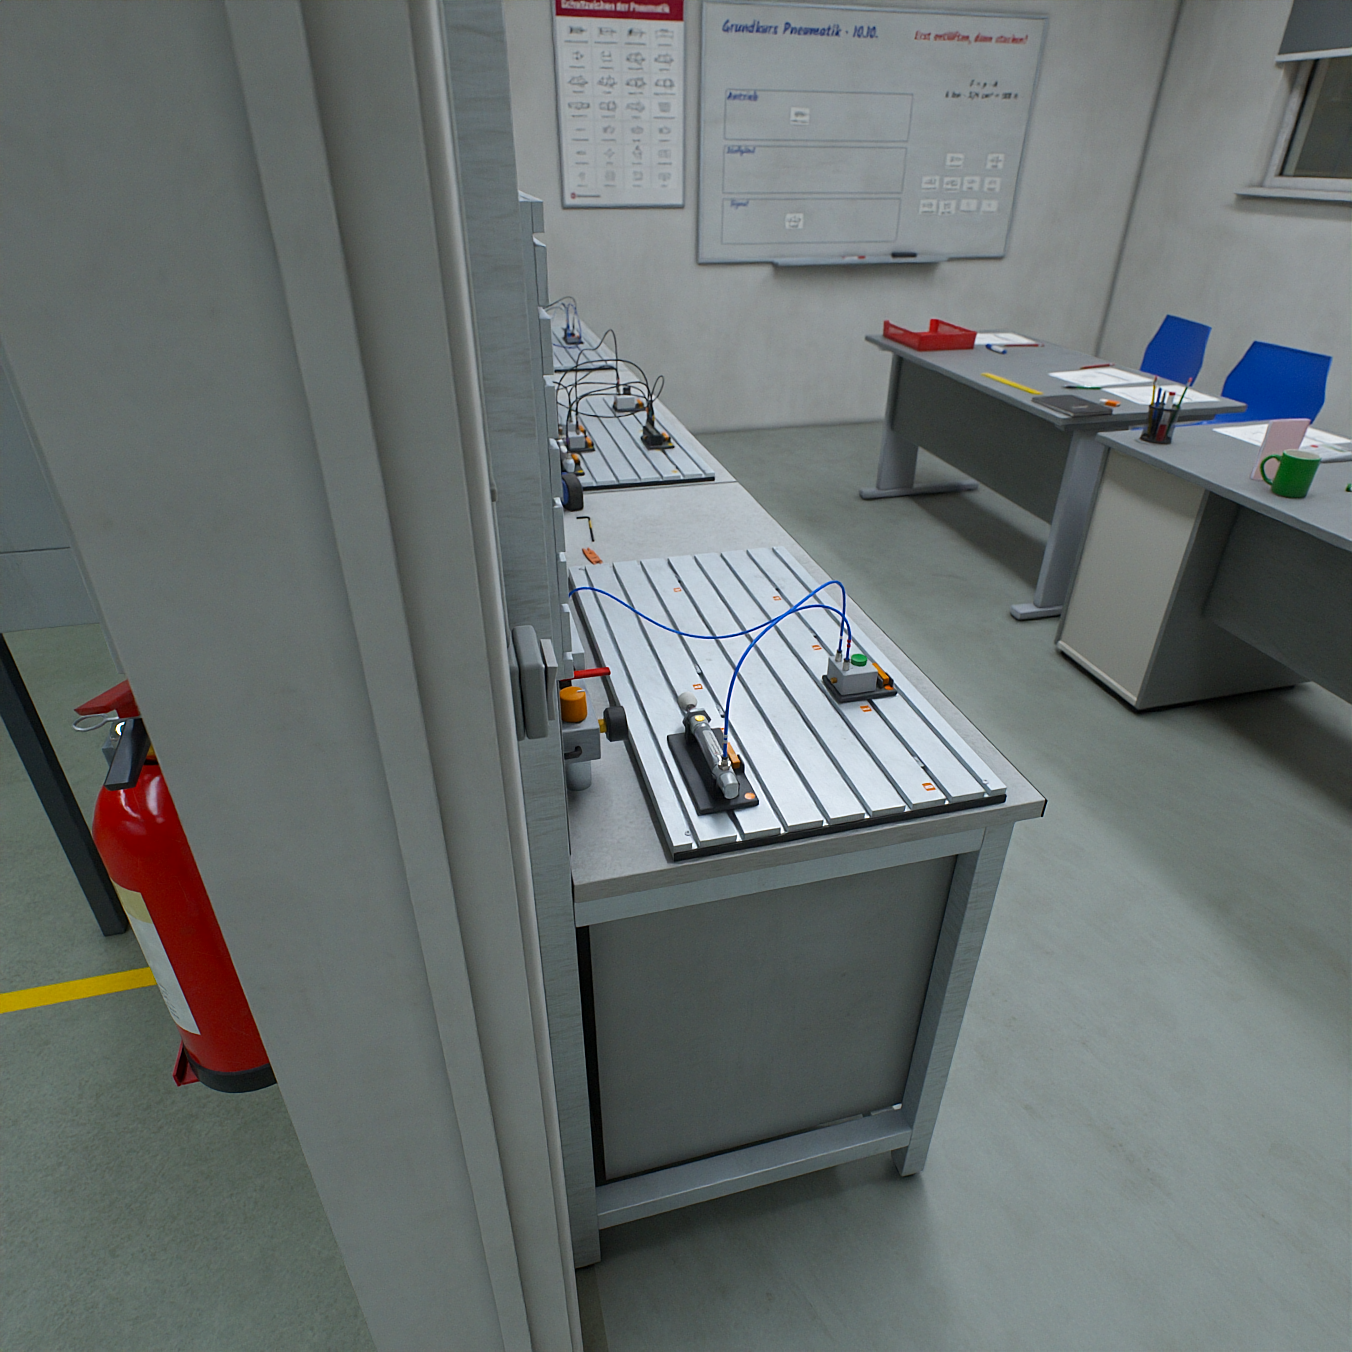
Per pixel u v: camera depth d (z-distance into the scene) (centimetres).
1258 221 434.9
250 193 40.3
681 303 472.6
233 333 42.9
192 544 47.3
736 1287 129.1
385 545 48.8
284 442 45.9
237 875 58.6
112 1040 163.5
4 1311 125.6
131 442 44.1
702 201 448.5
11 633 297.3
